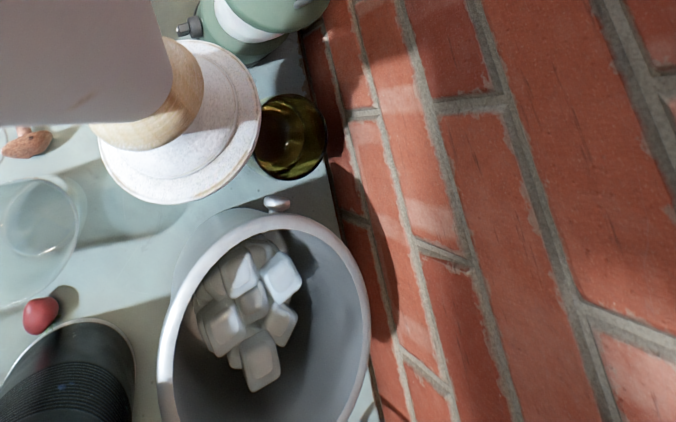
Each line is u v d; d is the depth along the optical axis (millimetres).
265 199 317
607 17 173
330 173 460
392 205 342
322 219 431
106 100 104
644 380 172
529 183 217
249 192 412
